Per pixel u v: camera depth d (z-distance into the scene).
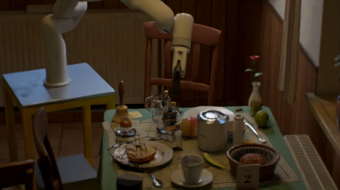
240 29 4.727
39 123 2.575
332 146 2.667
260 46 4.049
